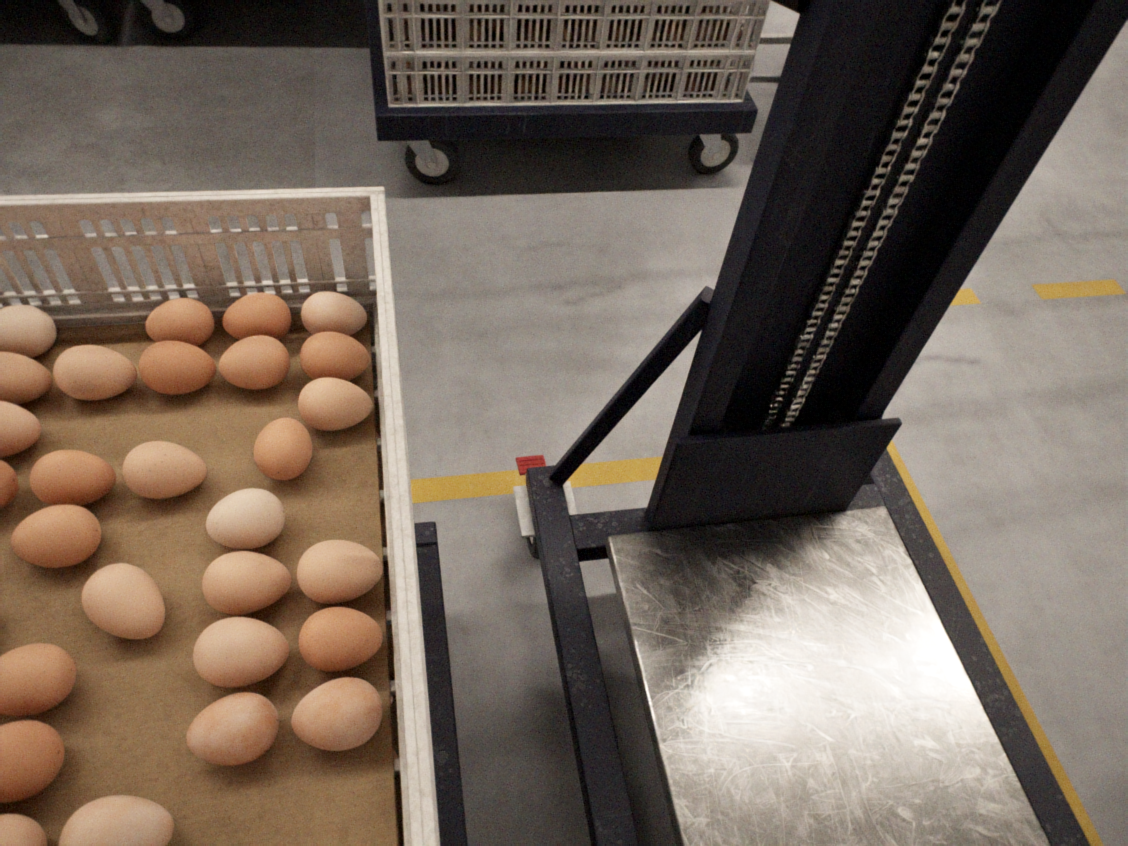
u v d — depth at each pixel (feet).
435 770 3.250
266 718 1.726
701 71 6.164
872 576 3.844
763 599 3.719
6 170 6.247
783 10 8.978
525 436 5.187
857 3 2.098
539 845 3.786
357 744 1.752
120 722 1.805
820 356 3.189
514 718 4.121
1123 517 5.231
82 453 2.070
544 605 4.503
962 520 5.104
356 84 7.381
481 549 4.676
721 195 6.889
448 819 3.149
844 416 3.606
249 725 1.699
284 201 2.308
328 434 2.314
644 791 3.969
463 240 6.254
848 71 2.243
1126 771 4.252
